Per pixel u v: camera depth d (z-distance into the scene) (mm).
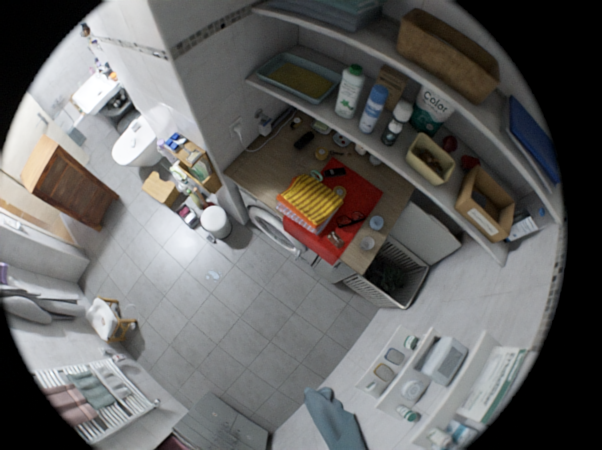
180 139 1185
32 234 1349
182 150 1167
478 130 771
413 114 846
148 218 2255
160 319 1998
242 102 1083
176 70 660
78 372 1035
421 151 834
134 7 417
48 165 1301
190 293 2063
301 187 1272
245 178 1344
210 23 607
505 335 513
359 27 583
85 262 2085
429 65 527
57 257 1675
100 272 2112
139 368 1815
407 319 1371
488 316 669
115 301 1985
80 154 2293
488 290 765
